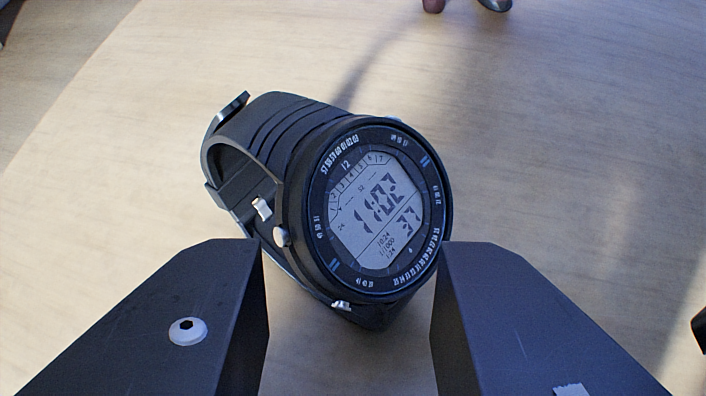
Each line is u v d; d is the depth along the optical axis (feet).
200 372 0.216
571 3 0.932
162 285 0.276
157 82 0.873
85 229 0.694
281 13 0.963
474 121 0.755
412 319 0.582
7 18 5.253
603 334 0.237
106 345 0.228
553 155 0.706
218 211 0.694
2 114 4.083
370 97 0.801
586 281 0.587
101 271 0.650
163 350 0.228
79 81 0.907
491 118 0.756
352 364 0.556
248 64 0.876
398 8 0.943
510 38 0.869
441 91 0.798
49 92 4.167
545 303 0.263
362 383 0.542
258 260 0.316
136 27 0.994
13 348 0.584
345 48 0.879
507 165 0.702
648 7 0.923
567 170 0.688
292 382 0.548
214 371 0.217
